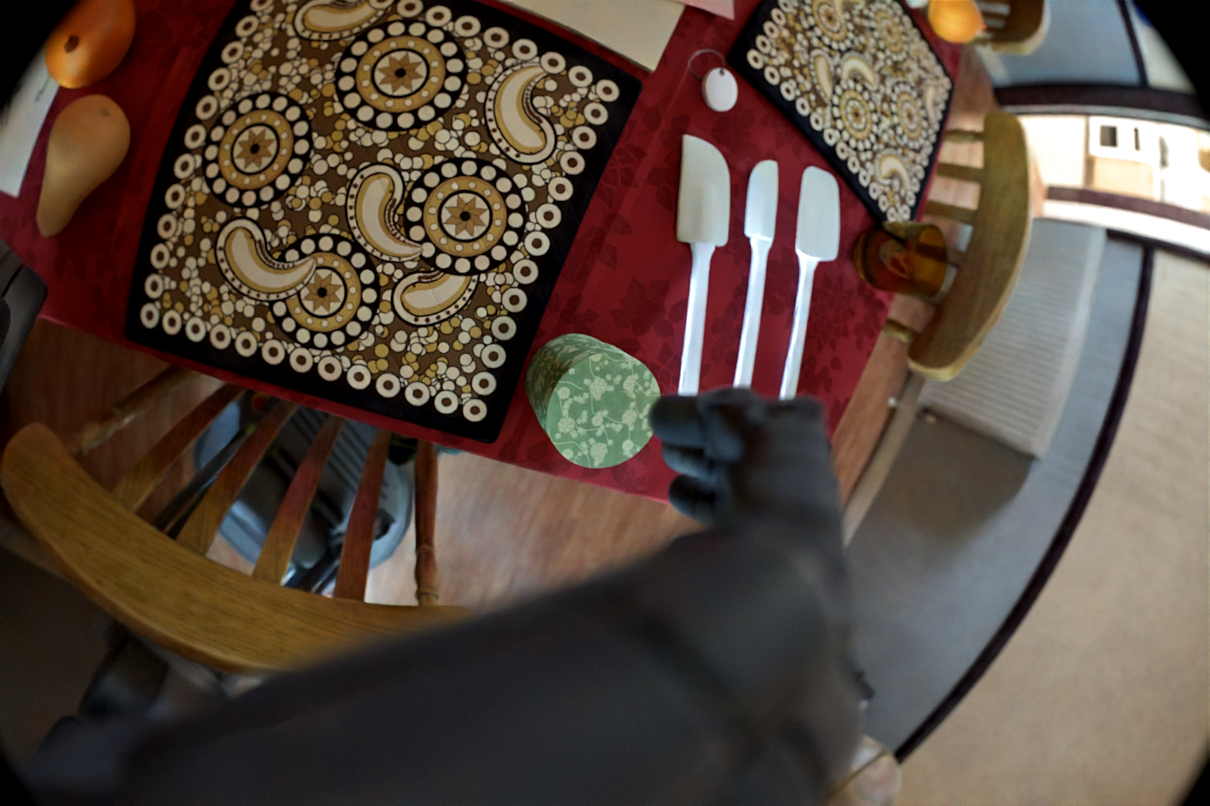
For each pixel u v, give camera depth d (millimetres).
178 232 180
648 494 406
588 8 216
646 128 274
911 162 364
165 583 208
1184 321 540
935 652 1246
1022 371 1111
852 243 380
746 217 323
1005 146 356
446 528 1161
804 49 274
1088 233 844
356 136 208
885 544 1608
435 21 190
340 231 230
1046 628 891
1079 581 833
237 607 245
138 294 180
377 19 175
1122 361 799
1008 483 1181
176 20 106
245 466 340
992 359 1238
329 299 245
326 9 157
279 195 204
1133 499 711
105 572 168
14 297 66
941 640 1243
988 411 1222
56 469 159
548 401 250
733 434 75
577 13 216
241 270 212
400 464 595
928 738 1116
